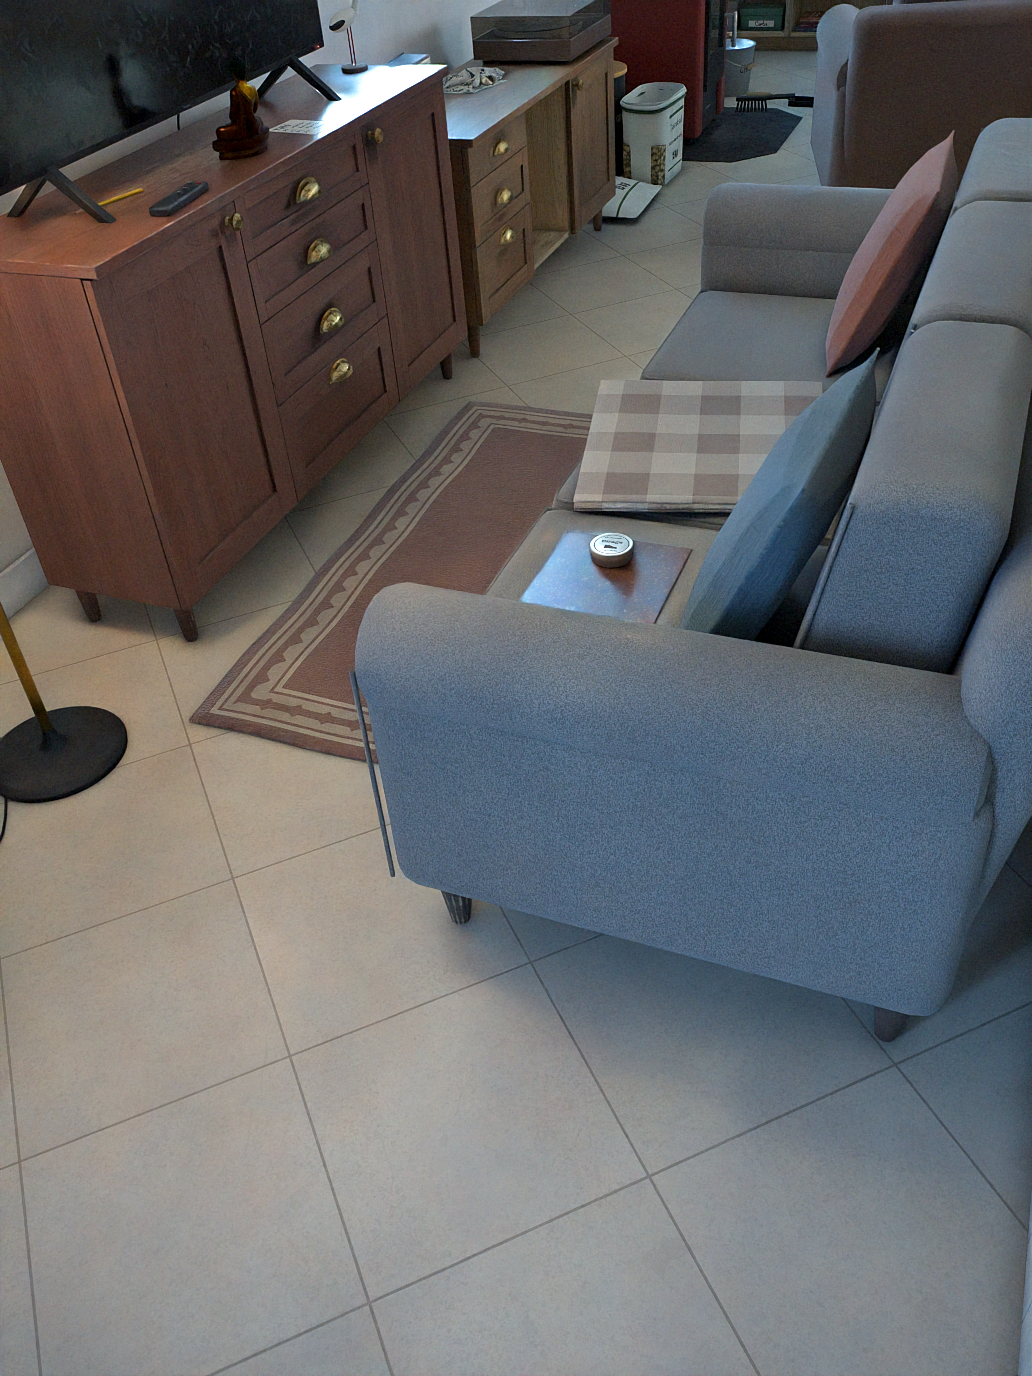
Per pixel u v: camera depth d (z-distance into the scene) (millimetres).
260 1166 1658
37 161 2204
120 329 2180
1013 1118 1629
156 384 2314
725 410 2333
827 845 1450
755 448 2204
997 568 1375
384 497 3077
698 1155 1621
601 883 1659
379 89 2949
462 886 1789
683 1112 1673
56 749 2345
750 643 1449
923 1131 1624
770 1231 1533
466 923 1968
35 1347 1490
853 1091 1678
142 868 2122
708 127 5594
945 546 1339
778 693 1380
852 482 1556
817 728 1359
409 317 3230
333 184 2762
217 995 1892
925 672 1389
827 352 2456
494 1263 1528
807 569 1920
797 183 4857
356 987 1884
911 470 1354
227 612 2736
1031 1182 1558
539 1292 1496
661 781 1491
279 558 2902
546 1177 1613
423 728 1601
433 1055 1776
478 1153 1648
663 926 1666
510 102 3566
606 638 1470
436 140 3174
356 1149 1667
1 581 2739
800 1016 1781
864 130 3905
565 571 1964
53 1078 1795
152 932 2004
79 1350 1483
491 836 1688
